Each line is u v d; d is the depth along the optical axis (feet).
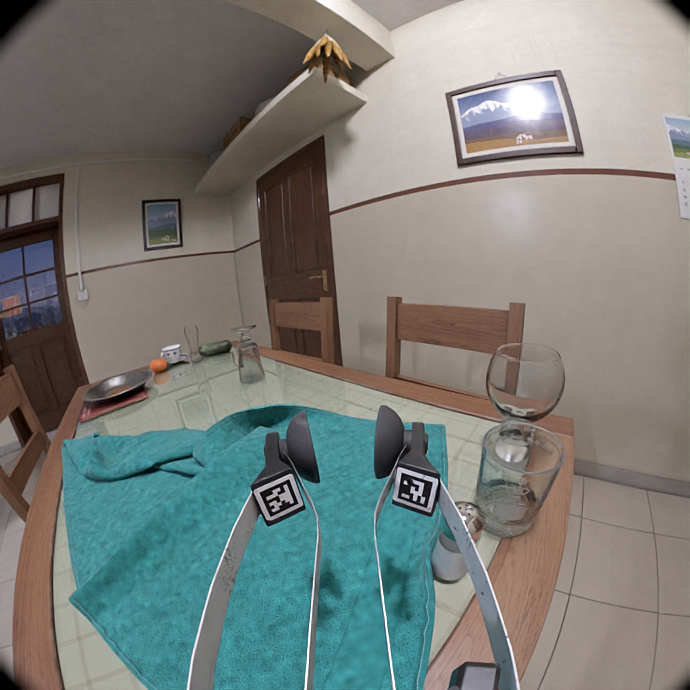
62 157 3.574
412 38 2.768
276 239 7.211
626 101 1.276
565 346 3.170
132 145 5.067
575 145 2.129
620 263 2.302
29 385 4.457
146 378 2.320
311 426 1.462
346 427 1.431
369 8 2.260
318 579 0.210
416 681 0.286
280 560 0.658
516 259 3.365
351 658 0.361
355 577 0.600
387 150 4.153
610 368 2.721
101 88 2.277
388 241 4.803
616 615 1.004
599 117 1.698
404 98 3.499
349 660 0.356
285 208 6.569
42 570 0.326
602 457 2.943
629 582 1.257
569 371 3.195
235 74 3.765
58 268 4.887
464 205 3.633
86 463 0.951
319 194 5.608
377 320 5.526
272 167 6.505
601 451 2.951
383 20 2.587
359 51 3.013
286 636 0.416
